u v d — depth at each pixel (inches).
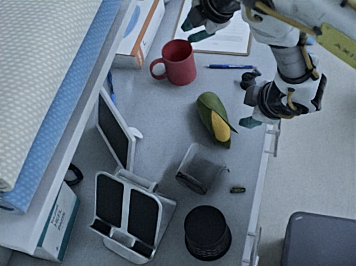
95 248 37.95
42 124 21.82
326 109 81.20
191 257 36.09
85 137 44.97
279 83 25.66
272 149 78.51
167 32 51.52
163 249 36.90
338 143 76.77
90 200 40.76
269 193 73.83
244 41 48.49
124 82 48.27
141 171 41.63
